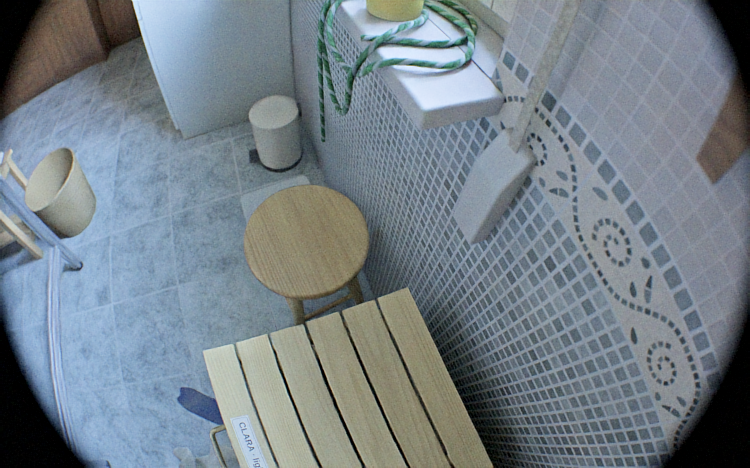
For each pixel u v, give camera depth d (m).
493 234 0.430
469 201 0.402
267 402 0.450
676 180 0.173
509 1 0.346
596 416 0.282
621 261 0.240
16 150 1.461
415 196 0.637
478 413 0.606
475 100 0.321
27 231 1.029
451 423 0.452
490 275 0.460
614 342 0.256
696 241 0.162
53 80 1.830
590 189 0.261
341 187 1.228
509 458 0.506
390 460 0.415
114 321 1.042
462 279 0.545
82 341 0.959
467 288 0.536
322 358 0.499
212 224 1.334
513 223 0.384
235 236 1.315
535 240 0.352
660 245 0.197
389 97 0.618
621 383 0.246
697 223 0.160
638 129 0.196
